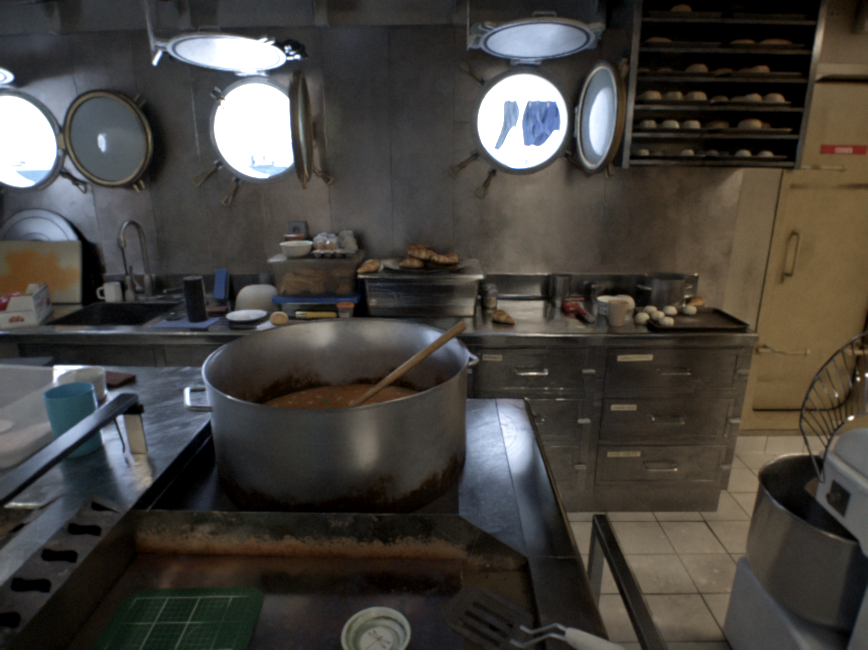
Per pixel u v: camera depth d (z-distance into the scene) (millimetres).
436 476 1073
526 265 2724
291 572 896
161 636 764
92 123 2483
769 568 1454
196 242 2711
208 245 2715
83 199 2654
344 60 2458
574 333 2186
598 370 2253
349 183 2618
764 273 2721
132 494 952
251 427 964
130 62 2467
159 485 1014
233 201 2649
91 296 2771
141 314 2697
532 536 984
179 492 1092
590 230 2669
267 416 943
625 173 2587
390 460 989
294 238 2498
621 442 2350
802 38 2103
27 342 2222
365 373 1503
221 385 1224
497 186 2613
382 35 2425
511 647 758
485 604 832
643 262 2712
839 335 2940
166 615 801
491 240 2690
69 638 757
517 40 2122
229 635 768
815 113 2608
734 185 2595
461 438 1153
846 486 1223
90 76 2486
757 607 1585
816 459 1646
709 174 2582
